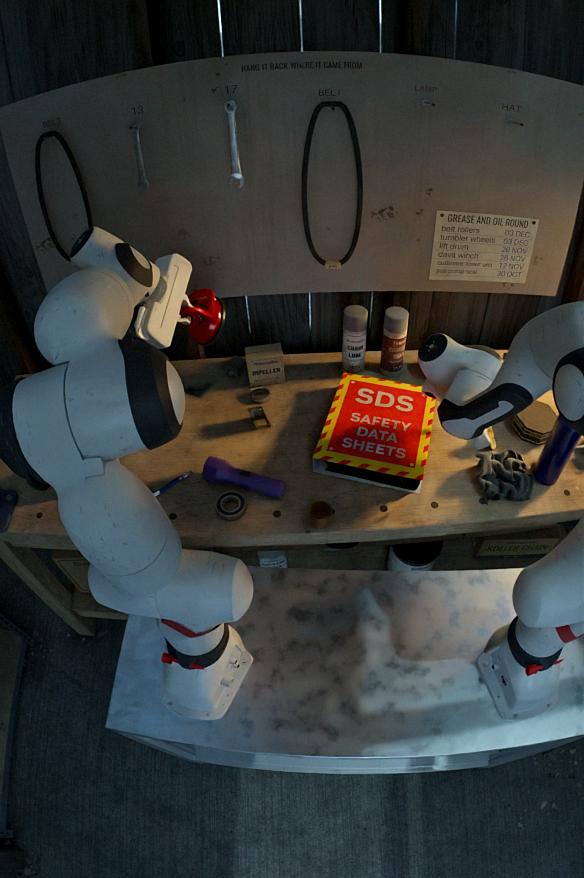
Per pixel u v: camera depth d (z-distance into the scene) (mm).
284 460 1217
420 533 1093
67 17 783
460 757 1276
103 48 862
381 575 1058
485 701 838
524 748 1039
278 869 1141
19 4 712
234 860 1164
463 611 982
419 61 849
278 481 1125
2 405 440
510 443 1222
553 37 818
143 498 491
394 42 891
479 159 1025
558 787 1236
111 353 469
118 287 548
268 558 1563
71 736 1460
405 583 1040
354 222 1169
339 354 1485
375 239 1205
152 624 990
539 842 1095
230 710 860
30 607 1832
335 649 946
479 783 1309
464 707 835
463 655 913
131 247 797
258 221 1163
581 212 1204
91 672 1652
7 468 1225
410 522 1081
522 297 1445
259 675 912
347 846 1195
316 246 1220
